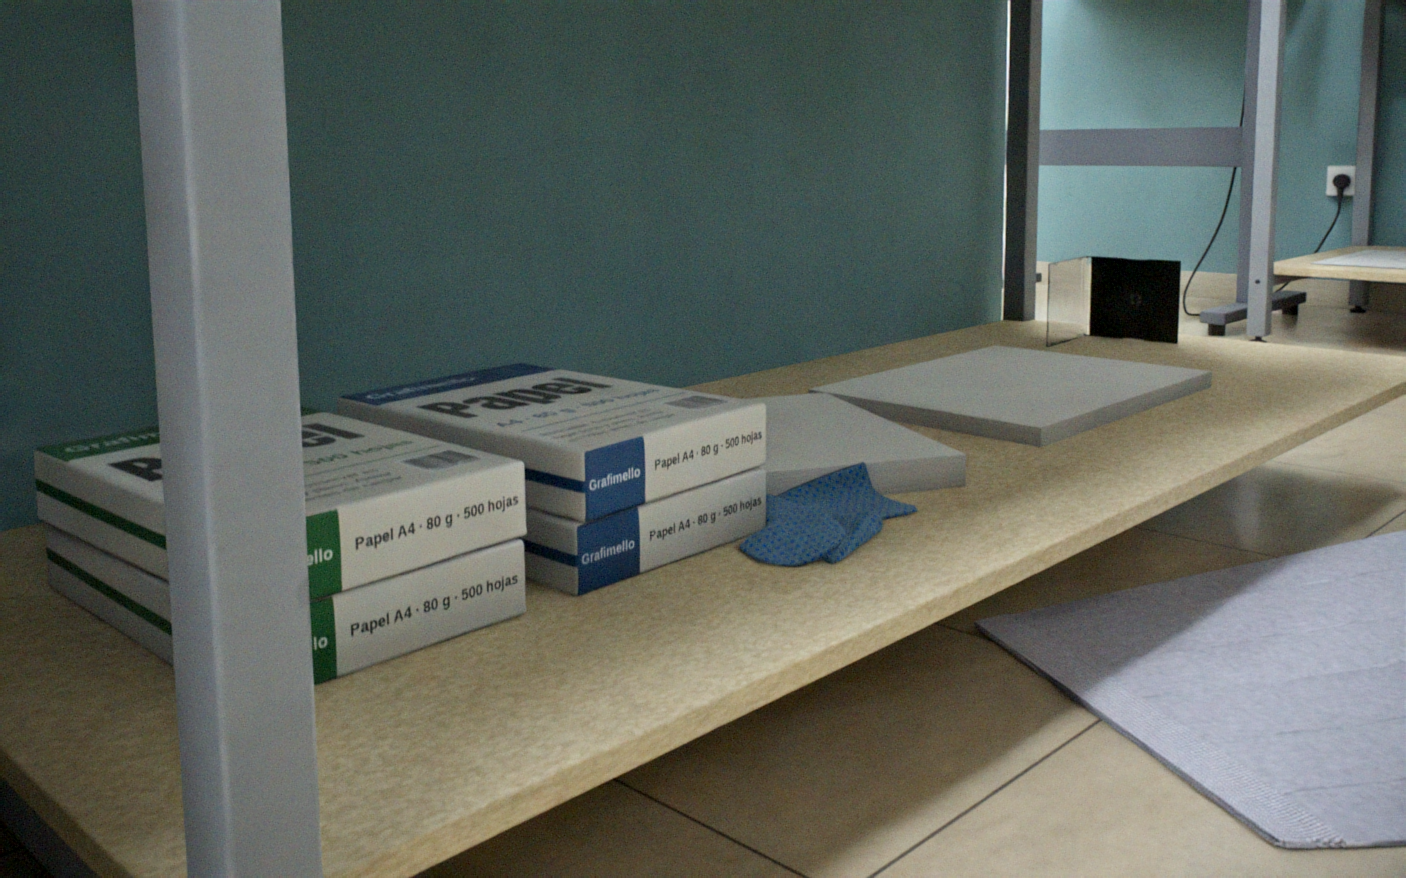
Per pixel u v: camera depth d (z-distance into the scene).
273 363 0.477
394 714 0.721
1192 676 1.152
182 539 0.482
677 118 1.654
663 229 1.653
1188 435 1.340
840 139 1.893
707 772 1.012
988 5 2.140
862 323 1.969
